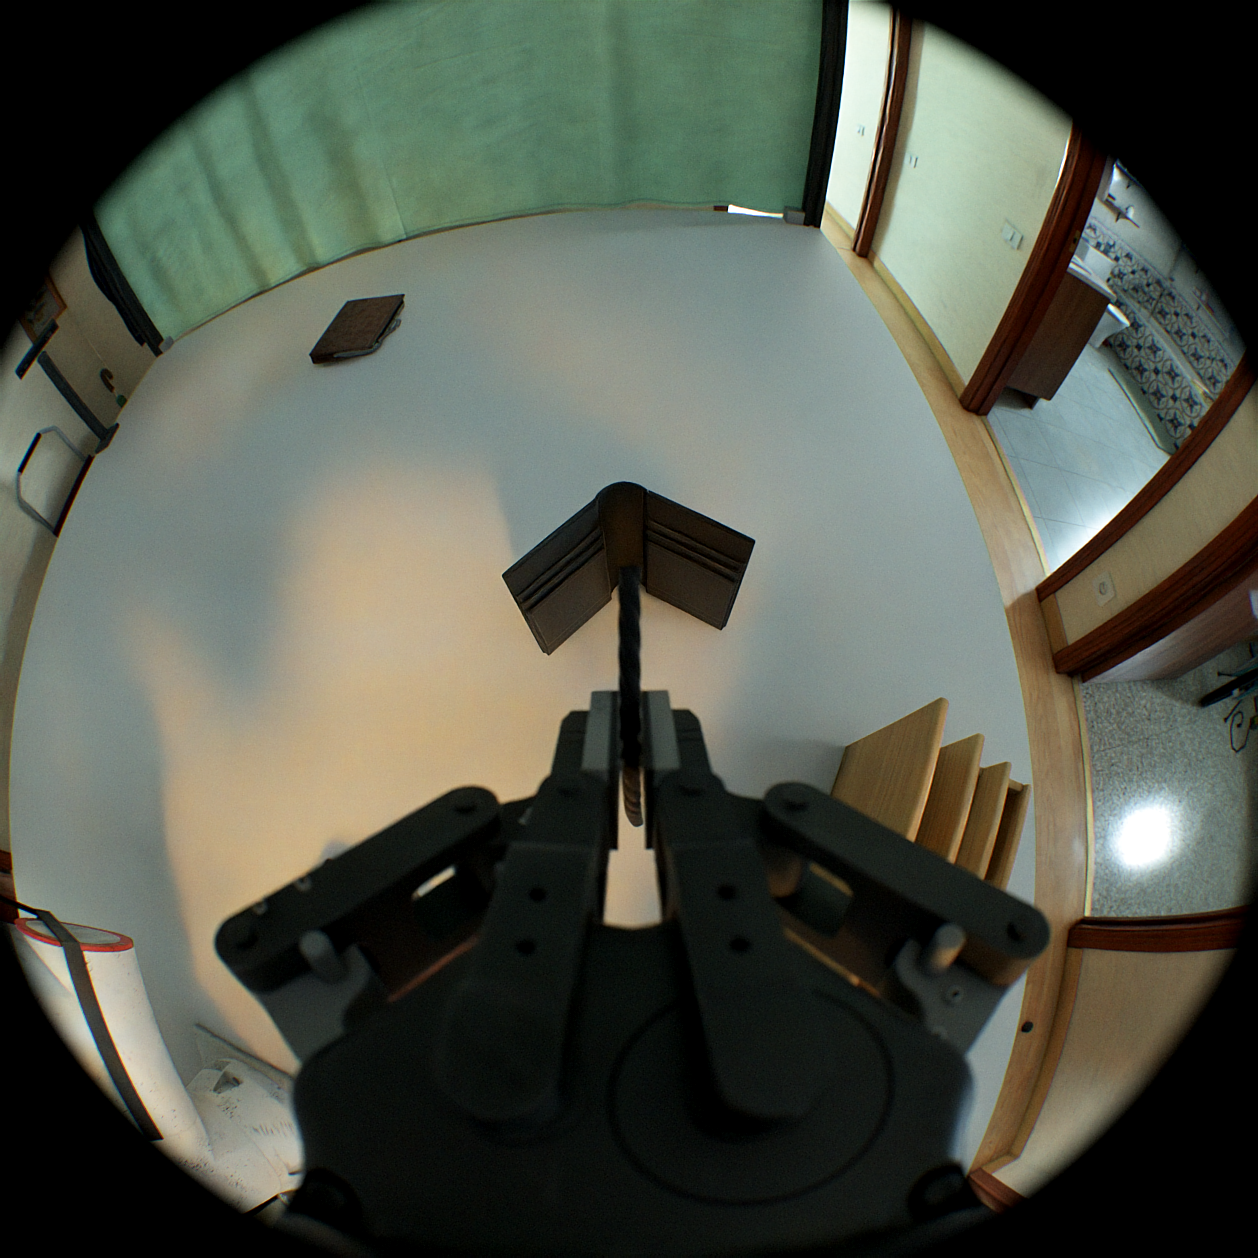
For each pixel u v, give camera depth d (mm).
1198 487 526
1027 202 742
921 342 1800
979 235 1113
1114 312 1566
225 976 253
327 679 344
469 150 481
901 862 67
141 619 378
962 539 366
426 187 543
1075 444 1598
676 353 451
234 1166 89
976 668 326
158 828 298
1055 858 1023
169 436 495
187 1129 82
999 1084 194
